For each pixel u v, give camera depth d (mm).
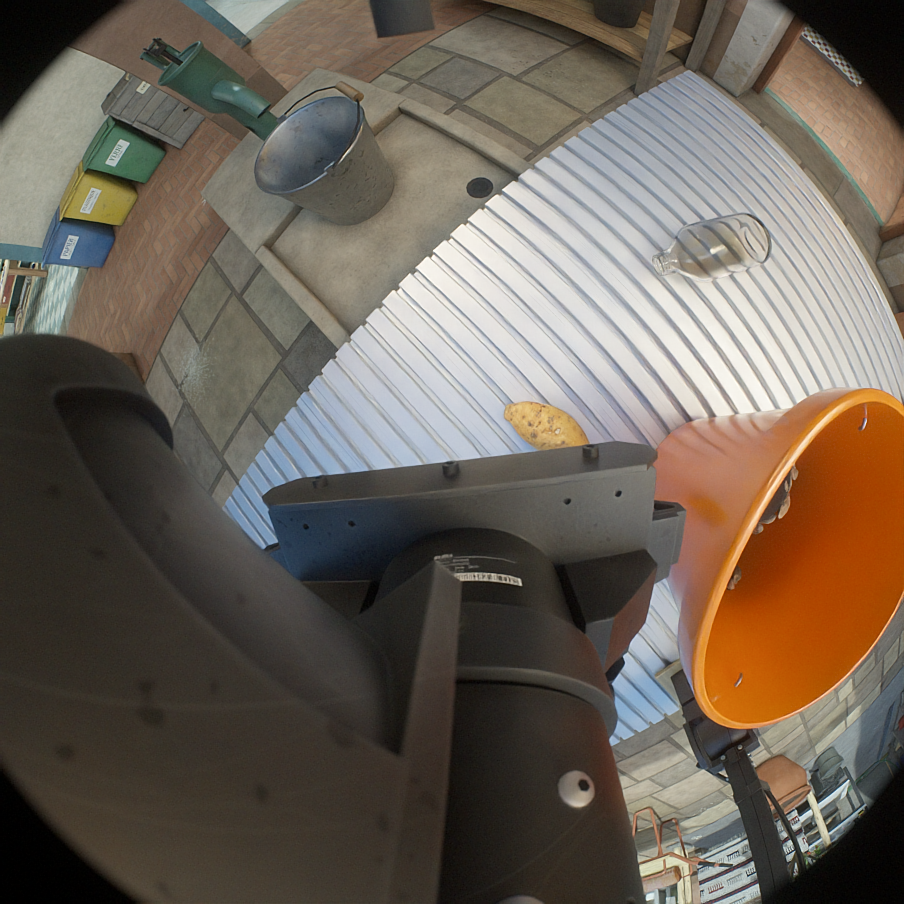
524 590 73
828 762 729
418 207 671
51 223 1028
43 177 706
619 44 620
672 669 409
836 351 295
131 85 621
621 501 92
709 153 303
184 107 1089
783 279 307
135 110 816
